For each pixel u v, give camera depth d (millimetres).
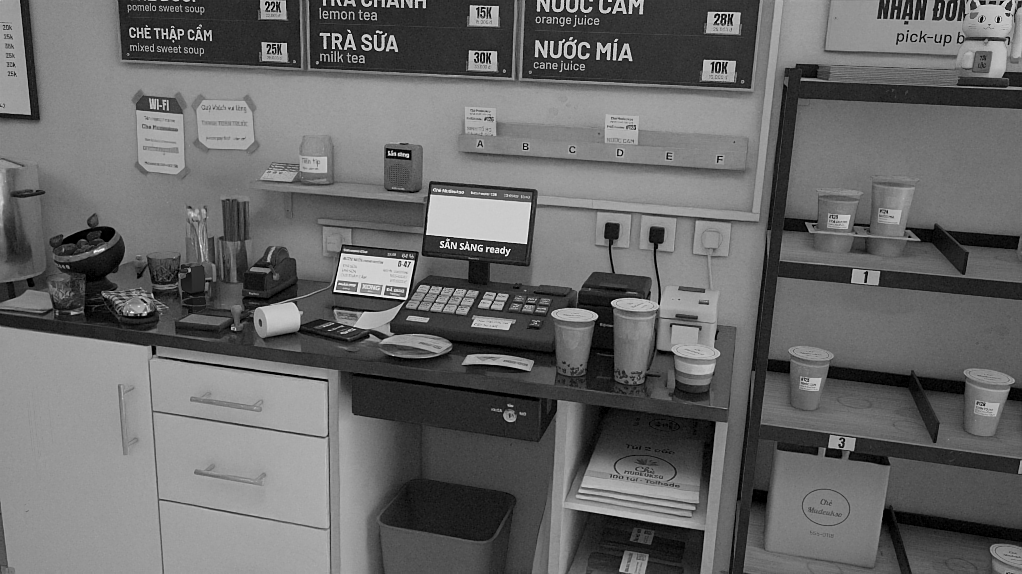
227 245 2379
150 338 1982
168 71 2438
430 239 2152
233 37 2345
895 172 2021
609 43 2100
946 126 1972
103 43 2470
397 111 2294
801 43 2008
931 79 1657
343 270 2287
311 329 2019
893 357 2118
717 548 2349
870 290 2095
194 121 2454
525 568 2498
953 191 1999
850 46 1971
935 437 1801
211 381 1964
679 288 2034
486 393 1811
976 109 1948
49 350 2062
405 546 2097
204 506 2052
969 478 2138
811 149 2056
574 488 1920
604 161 2186
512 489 2450
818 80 1710
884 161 2021
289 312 1977
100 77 2498
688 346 1787
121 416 1997
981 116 1949
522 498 2449
